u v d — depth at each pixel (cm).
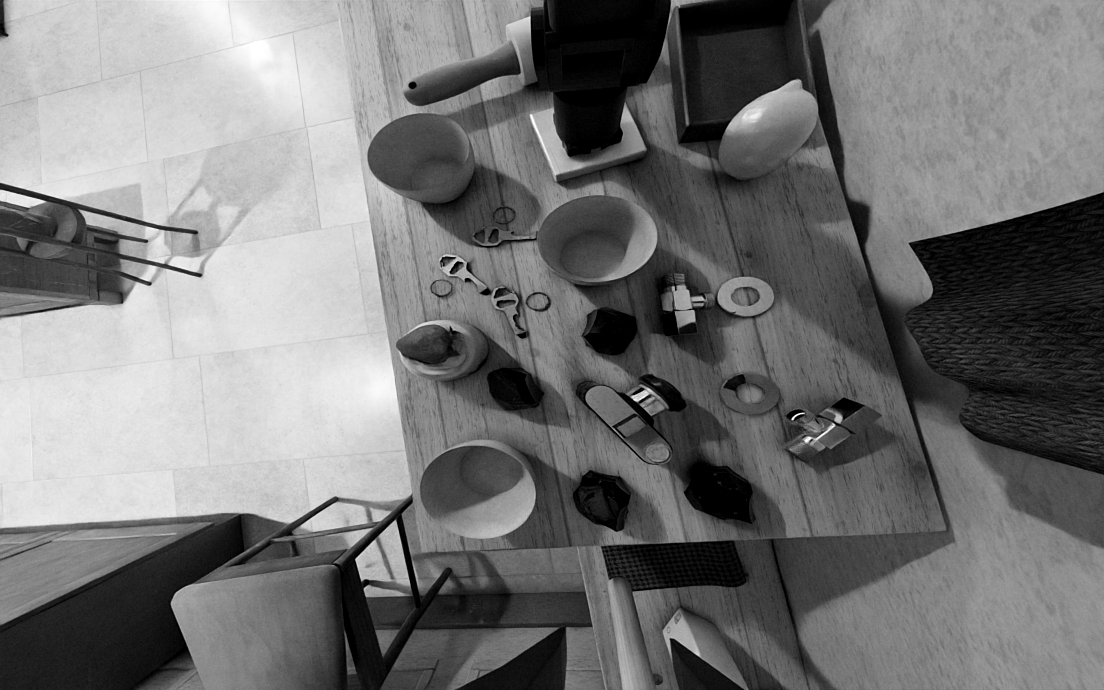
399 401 31.4
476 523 26.2
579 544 28.3
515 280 30.8
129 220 112.7
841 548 40.1
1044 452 13.5
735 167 26.1
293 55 132.0
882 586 35.1
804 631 52.8
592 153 29.4
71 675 77.2
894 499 25.6
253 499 119.8
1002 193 19.7
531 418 29.7
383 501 113.4
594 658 81.2
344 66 128.5
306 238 125.0
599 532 28.2
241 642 65.7
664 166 29.8
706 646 50.5
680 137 28.9
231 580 69.0
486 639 90.7
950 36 20.5
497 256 31.2
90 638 81.0
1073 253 11.9
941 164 22.3
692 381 28.1
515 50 28.4
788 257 27.9
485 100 32.6
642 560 58.5
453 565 108.7
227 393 124.4
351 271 121.5
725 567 55.5
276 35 133.8
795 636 55.1
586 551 60.3
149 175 136.8
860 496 25.9
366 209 122.6
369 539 77.6
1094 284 11.1
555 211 25.9
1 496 134.3
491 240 31.4
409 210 32.7
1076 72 16.2
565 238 29.5
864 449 26.1
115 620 85.5
